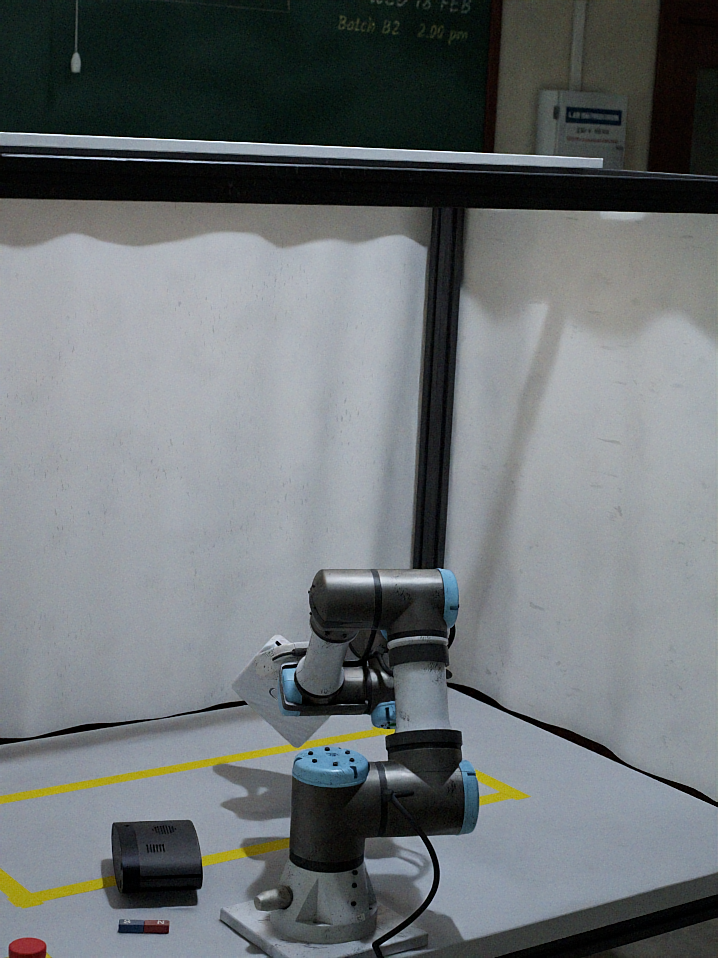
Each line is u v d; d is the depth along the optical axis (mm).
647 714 2760
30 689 2780
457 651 3166
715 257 2591
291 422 2978
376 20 5377
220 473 2904
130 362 2791
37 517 2737
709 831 2541
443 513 3120
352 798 2089
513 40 5733
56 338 2699
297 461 2994
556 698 2965
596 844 2474
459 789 2118
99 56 4862
